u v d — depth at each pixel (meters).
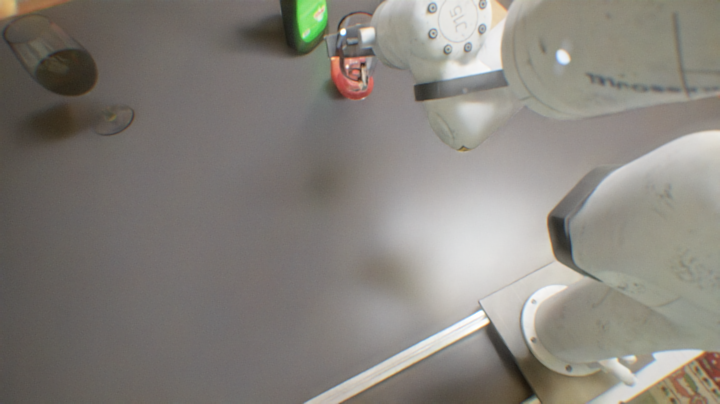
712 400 1.144
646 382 0.522
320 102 0.773
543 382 0.498
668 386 1.164
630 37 0.122
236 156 0.713
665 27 0.109
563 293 0.462
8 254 0.626
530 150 0.707
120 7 0.933
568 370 0.500
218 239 0.632
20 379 0.535
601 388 0.493
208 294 0.588
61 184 0.690
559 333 0.458
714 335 0.276
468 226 0.635
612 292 0.364
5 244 0.635
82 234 0.641
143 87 0.802
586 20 0.135
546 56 0.167
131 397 0.522
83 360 0.546
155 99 0.785
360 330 0.559
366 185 0.677
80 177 0.696
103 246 0.630
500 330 0.530
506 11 0.894
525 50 0.181
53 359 0.547
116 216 0.657
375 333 0.556
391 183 0.678
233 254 0.619
